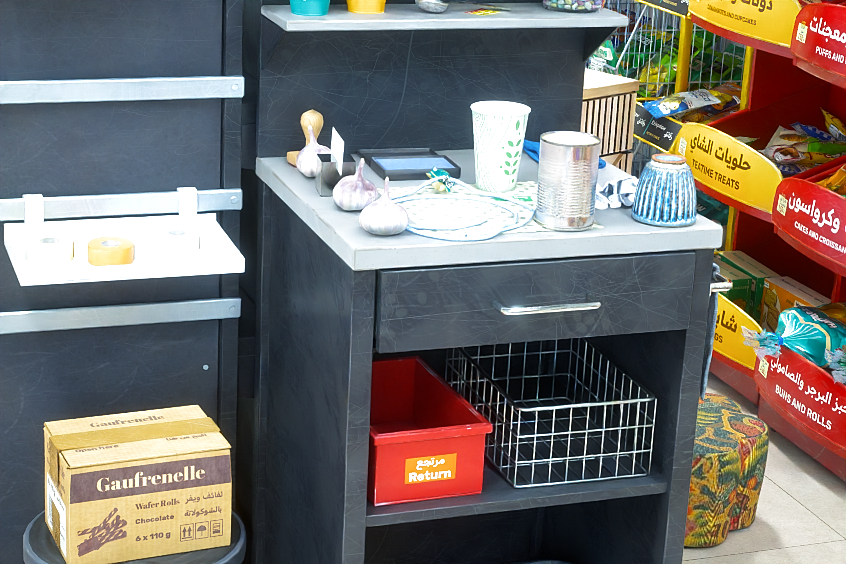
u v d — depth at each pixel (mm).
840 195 3418
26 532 2293
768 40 3744
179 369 2526
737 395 4055
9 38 2300
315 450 2334
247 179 2731
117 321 2447
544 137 2184
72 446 2205
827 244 3495
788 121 4266
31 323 2405
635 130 4431
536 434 2288
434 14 2386
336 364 2218
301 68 2442
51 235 2321
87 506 2177
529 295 2167
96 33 2337
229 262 2300
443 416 2387
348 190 2201
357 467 2173
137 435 2248
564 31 2561
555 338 2199
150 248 2368
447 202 2279
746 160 3863
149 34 2361
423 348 2139
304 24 2288
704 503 3241
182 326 2507
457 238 2116
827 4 3465
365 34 2458
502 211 2250
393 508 2234
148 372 2511
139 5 2345
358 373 2133
